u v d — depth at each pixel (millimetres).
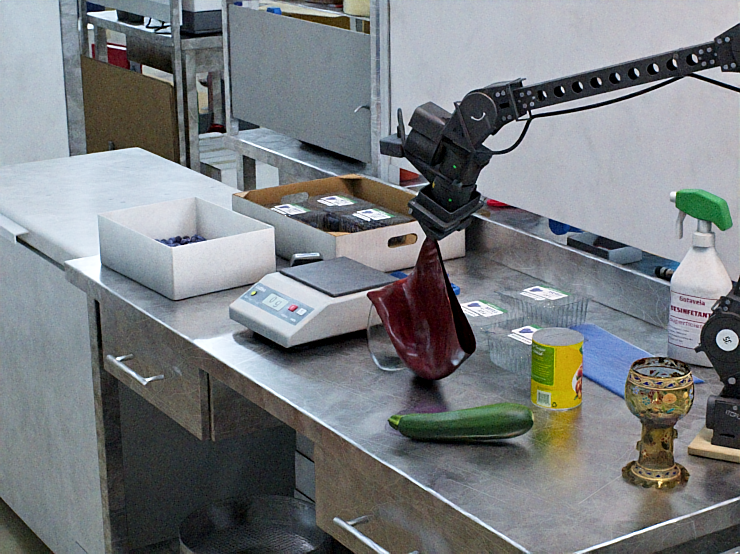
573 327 2571
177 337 2596
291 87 3798
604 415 2225
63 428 3366
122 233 2877
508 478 2023
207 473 3335
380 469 2089
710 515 1937
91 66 6014
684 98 2523
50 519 3555
